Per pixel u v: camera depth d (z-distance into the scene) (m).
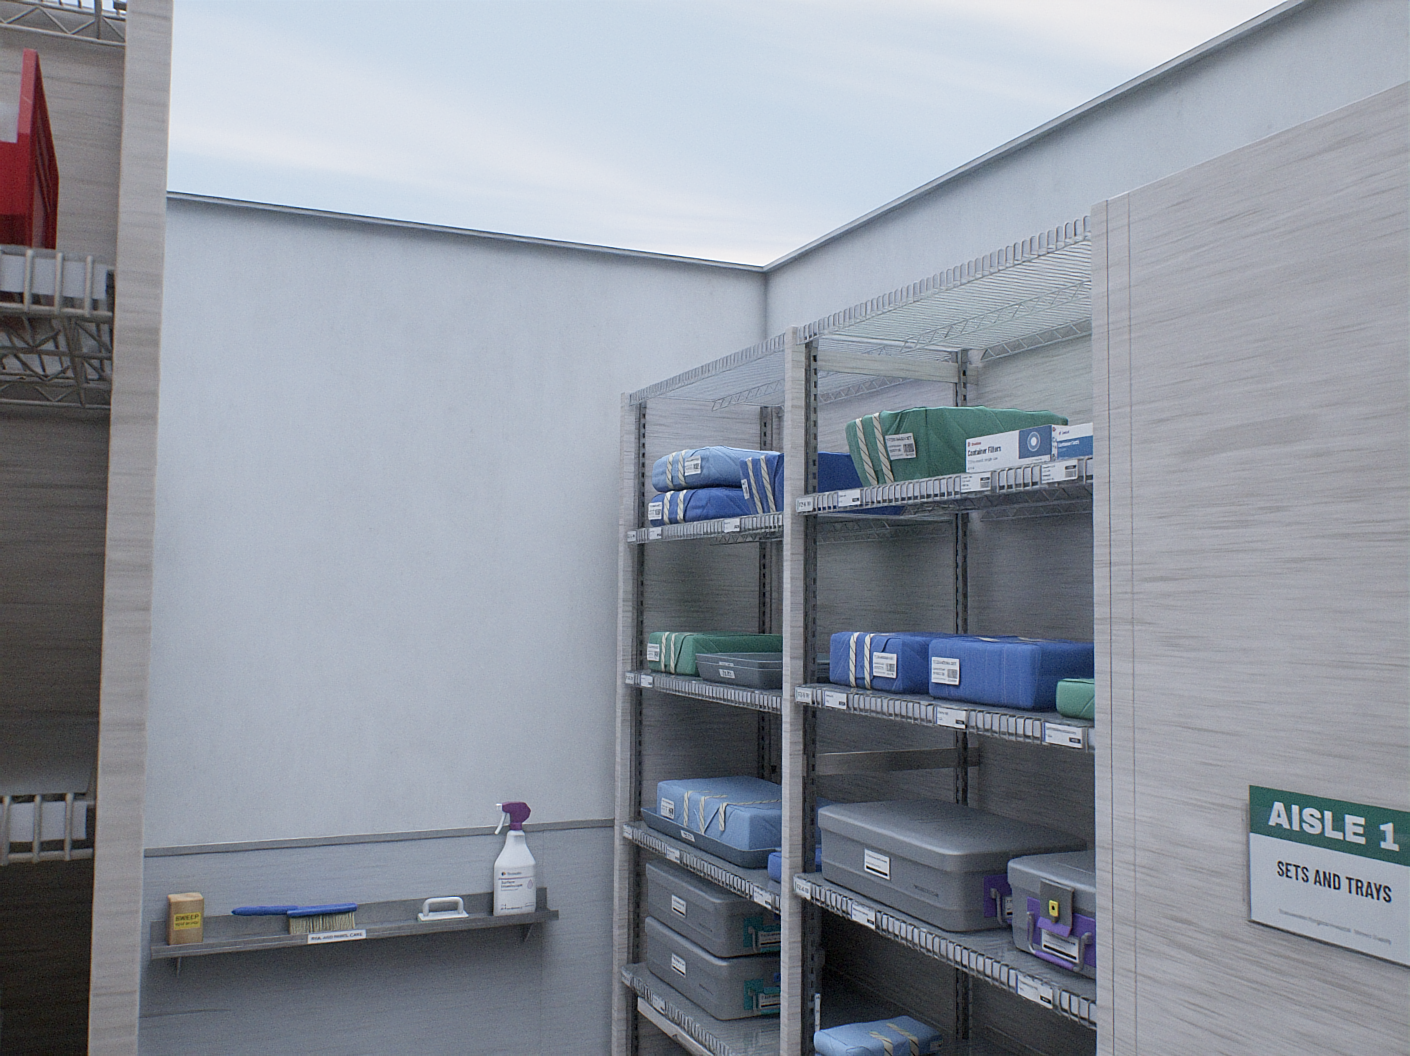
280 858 3.013
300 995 3.016
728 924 2.777
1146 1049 1.550
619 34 2.116
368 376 3.153
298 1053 3.008
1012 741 2.503
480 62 2.233
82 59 1.136
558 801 3.298
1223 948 1.448
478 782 3.215
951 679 2.025
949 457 2.153
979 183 2.714
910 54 2.181
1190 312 1.525
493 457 3.272
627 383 3.433
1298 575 1.372
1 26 1.103
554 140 2.614
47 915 1.092
